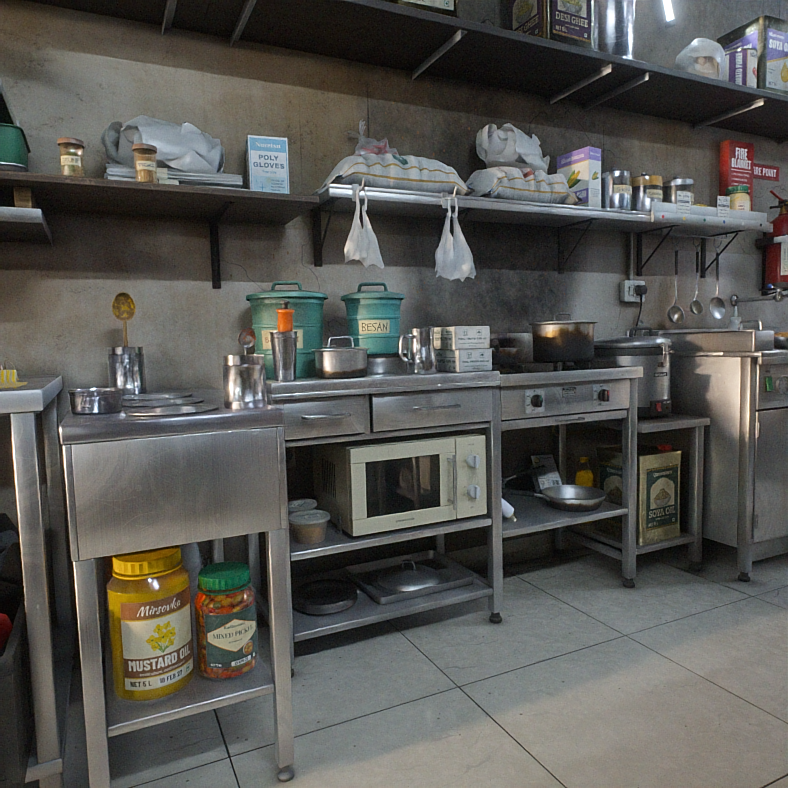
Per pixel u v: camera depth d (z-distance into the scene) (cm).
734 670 168.2
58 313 176.7
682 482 249.5
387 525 181.3
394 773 131.6
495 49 203.9
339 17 181.2
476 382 187.4
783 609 204.3
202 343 194.4
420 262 225.7
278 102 199.8
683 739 140.1
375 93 214.0
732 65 252.8
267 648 187.3
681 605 209.4
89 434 108.7
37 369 175.4
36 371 175.3
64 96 173.9
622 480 224.1
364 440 188.7
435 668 173.3
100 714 113.1
